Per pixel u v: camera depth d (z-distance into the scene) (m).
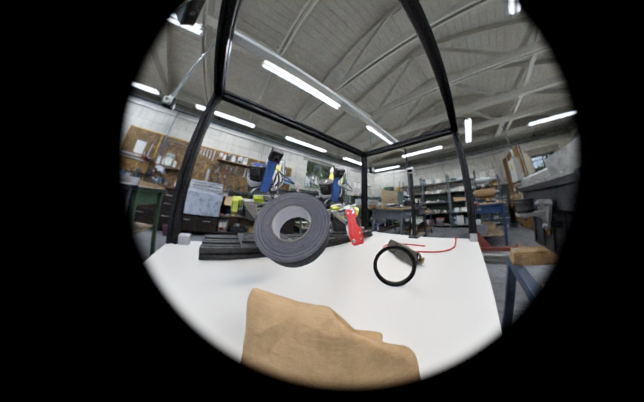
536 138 2.745
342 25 2.164
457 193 4.448
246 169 3.188
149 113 1.571
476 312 0.131
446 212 4.183
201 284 0.164
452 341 0.094
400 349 0.076
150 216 1.197
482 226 1.837
